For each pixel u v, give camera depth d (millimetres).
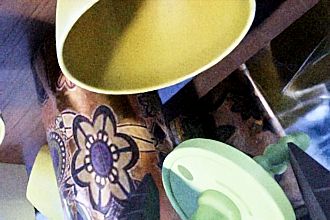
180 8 306
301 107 313
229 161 150
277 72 324
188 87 379
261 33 333
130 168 294
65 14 231
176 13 307
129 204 158
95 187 292
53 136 322
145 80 302
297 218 316
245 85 341
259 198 152
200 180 166
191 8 302
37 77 344
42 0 314
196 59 301
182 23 306
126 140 302
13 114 421
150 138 309
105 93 315
